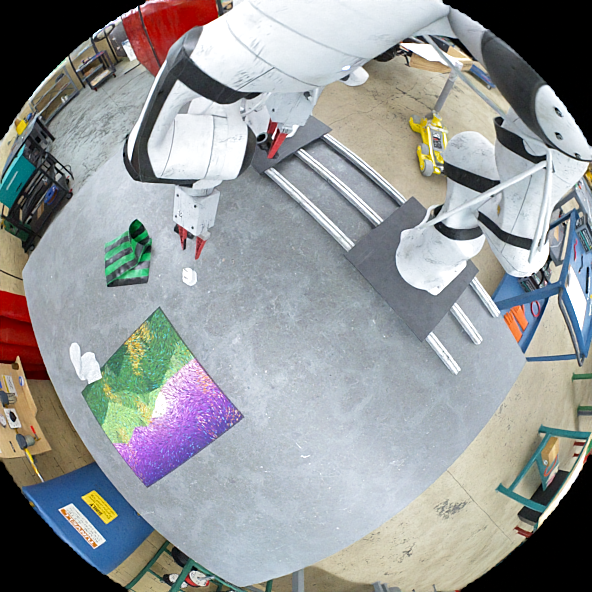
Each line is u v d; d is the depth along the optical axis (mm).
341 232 650
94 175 739
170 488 547
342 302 639
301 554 504
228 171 314
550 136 54
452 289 615
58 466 783
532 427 1302
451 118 1837
